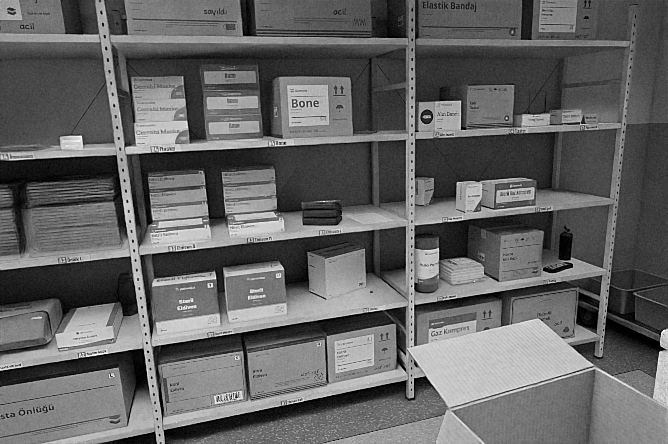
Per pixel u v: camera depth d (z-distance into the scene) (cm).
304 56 216.9
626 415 68.5
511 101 217.7
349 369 223.1
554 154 277.5
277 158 233.0
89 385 187.6
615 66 280.0
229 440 205.9
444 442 62.9
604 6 269.2
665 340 73.2
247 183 205.2
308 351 212.9
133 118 207.0
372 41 187.8
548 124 224.8
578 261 264.8
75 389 186.3
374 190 246.8
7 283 209.8
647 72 287.7
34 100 198.4
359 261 231.4
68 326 185.2
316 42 181.6
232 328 195.9
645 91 290.3
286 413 223.3
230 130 197.5
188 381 200.4
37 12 158.8
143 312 183.9
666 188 290.3
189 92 215.2
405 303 217.6
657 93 289.9
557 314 251.0
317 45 184.8
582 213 295.7
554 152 277.4
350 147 242.8
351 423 214.3
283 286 203.8
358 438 204.2
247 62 219.8
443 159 259.7
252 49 189.2
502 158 270.5
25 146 171.3
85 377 186.5
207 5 172.6
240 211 206.9
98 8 158.5
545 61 265.6
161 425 195.7
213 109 193.8
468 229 260.2
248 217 195.9
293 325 227.9
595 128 227.9
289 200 239.2
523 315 244.9
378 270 257.3
